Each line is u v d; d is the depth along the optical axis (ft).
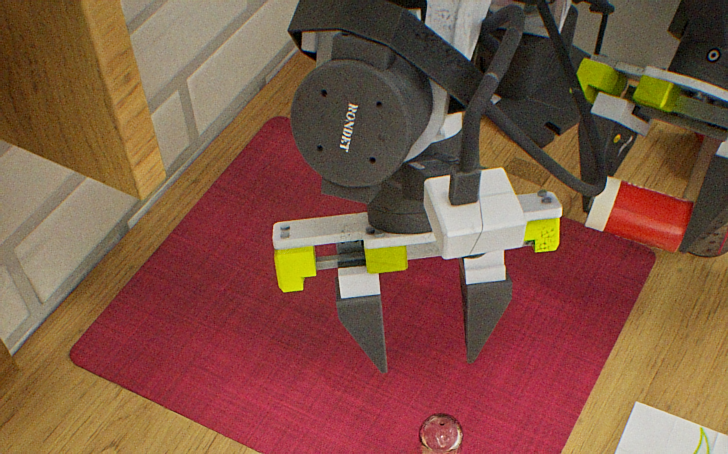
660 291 2.448
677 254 2.514
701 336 2.368
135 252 2.559
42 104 1.231
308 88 1.326
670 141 2.746
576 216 2.595
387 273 2.489
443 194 1.283
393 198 1.616
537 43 2.657
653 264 2.487
